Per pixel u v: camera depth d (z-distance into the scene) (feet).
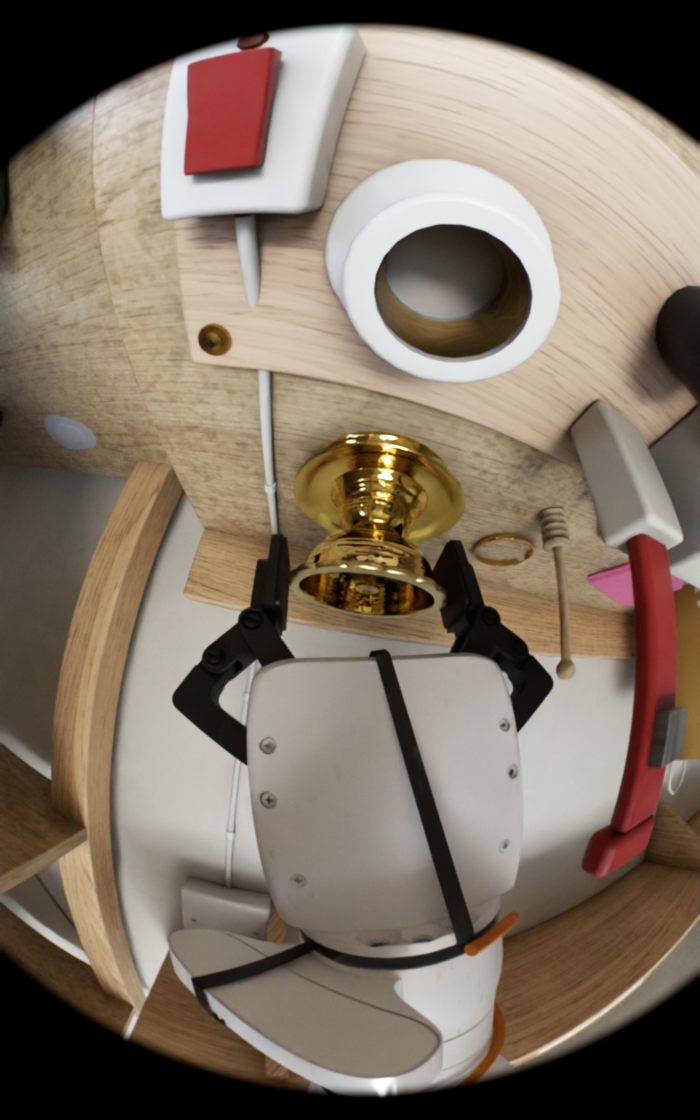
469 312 0.199
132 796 0.586
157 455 0.773
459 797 0.244
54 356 0.379
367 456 0.481
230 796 0.680
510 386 0.306
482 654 0.389
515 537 0.700
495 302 0.173
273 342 0.293
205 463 0.602
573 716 0.995
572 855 0.726
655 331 0.165
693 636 0.709
